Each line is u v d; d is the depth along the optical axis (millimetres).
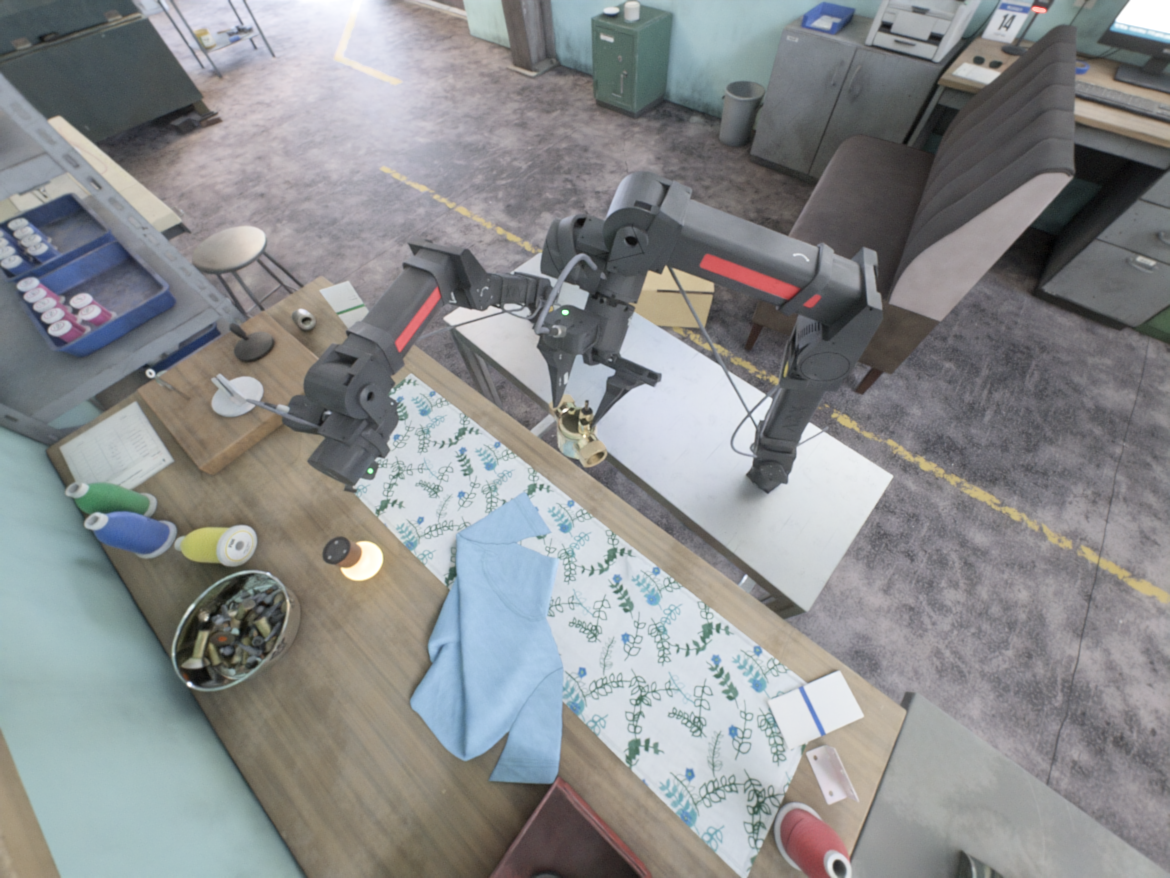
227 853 484
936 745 623
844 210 1729
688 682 627
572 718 608
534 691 623
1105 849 561
